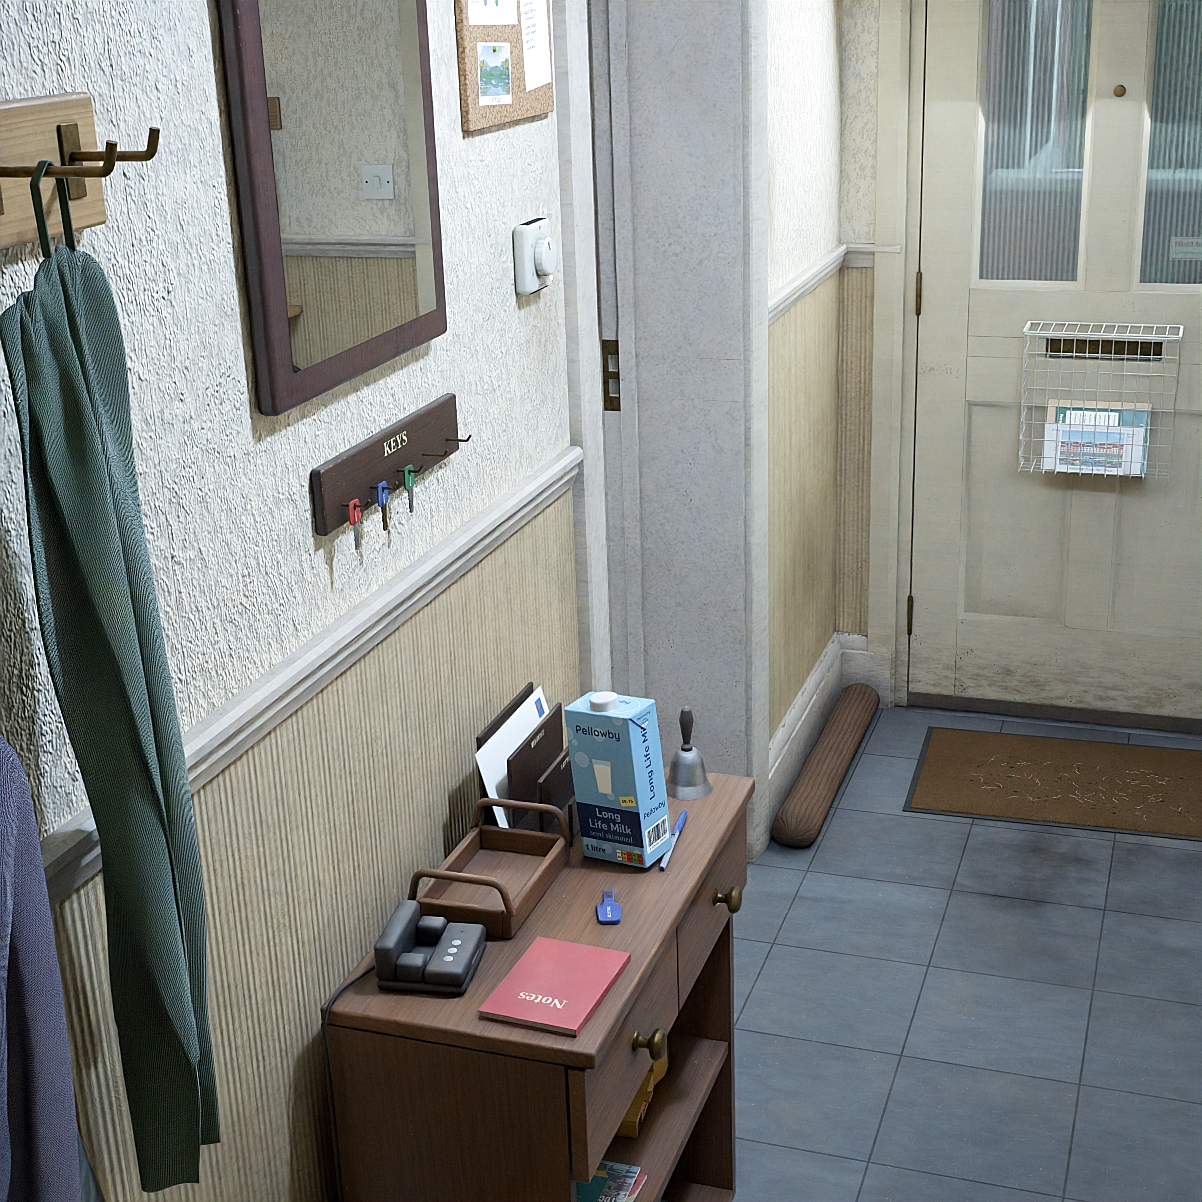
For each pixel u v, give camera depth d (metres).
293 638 1.745
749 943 3.411
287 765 1.754
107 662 1.299
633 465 3.472
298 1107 1.837
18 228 1.264
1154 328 3.911
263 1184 1.777
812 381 3.953
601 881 2.032
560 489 2.419
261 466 1.659
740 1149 2.821
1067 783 4.002
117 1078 1.509
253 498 1.649
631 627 3.593
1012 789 3.983
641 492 3.499
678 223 3.291
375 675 1.930
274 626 1.707
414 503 1.990
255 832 1.704
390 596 1.903
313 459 1.755
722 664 3.567
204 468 1.564
